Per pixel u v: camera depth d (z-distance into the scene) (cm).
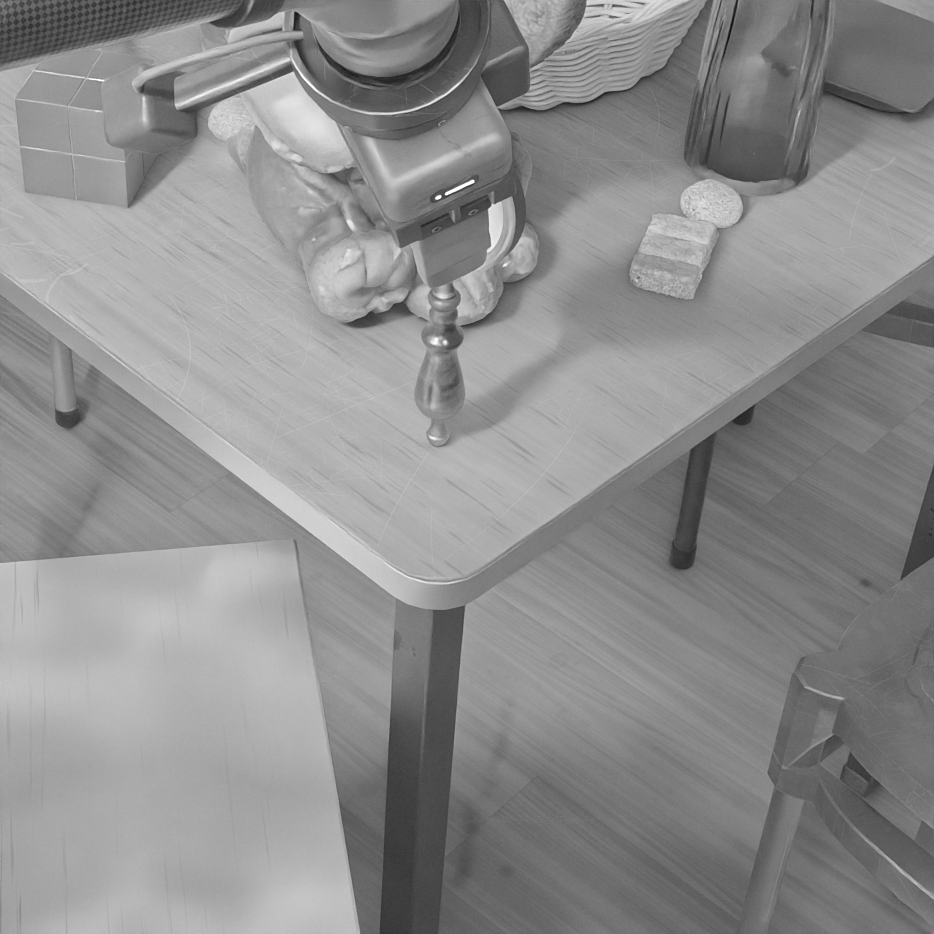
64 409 212.6
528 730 186.5
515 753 184.3
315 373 106.7
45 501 205.8
